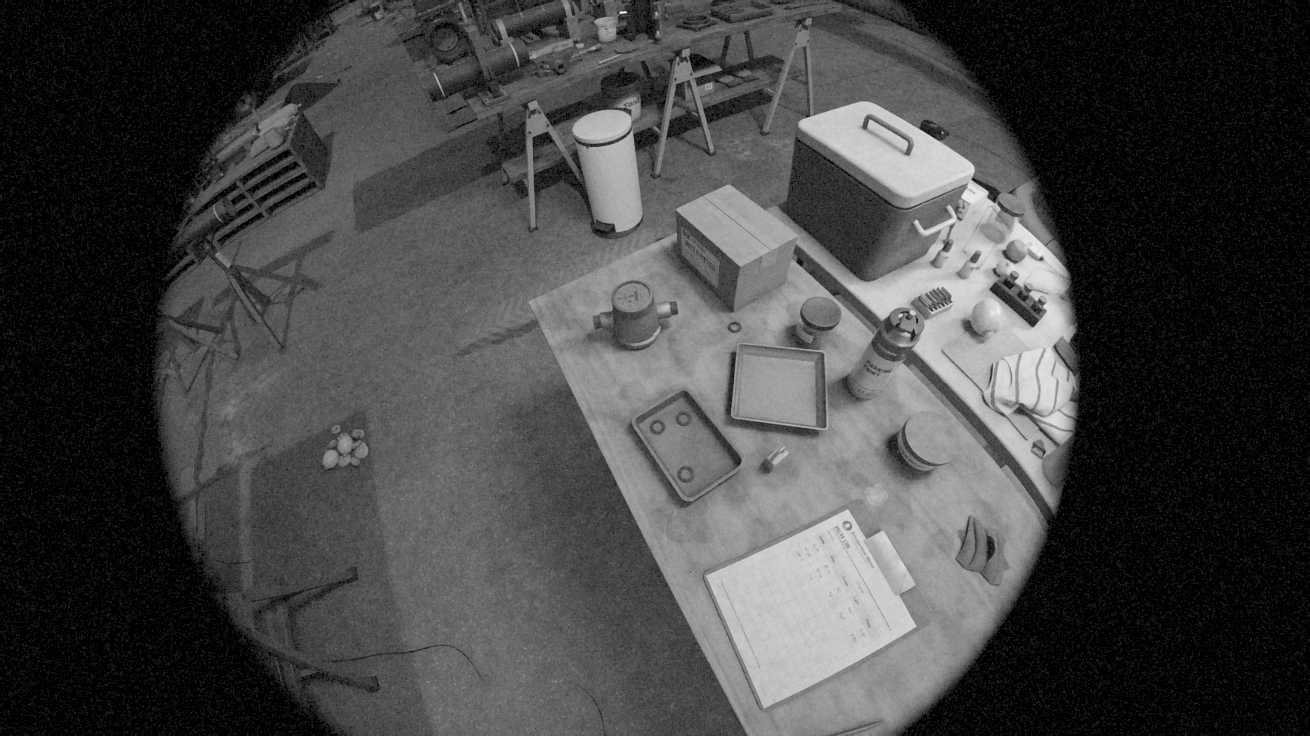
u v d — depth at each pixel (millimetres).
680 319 954
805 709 533
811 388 801
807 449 746
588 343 958
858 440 739
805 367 828
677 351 907
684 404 831
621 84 2481
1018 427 739
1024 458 708
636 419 805
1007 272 916
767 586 634
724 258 855
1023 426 737
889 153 846
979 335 866
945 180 778
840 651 564
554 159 2381
